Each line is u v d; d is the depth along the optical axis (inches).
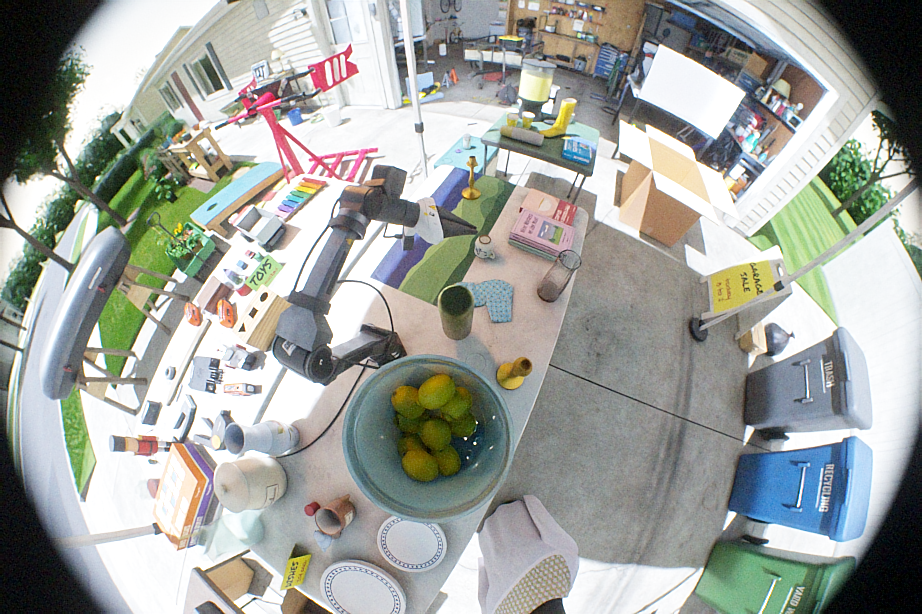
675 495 40.39
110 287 32.99
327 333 13.33
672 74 48.95
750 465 35.06
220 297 30.93
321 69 42.33
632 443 47.74
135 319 58.99
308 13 63.13
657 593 27.76
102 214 128.77
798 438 37.74
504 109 113.73
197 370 25.39
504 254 34.70
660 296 64.40
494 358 28.56
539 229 33.75
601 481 44.57
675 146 65.36
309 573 16.69
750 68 43.68
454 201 39.30
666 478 42.82
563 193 82.07
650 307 62.85
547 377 55.52
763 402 40.15
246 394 25.48
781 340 46.89
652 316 61.64
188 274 57.75
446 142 96.39
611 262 69.30
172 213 87.94
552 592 15.63
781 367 37.19
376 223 37.52
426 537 19.57
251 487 16.12
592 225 75.60
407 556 18.49
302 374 13.63
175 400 24.06
